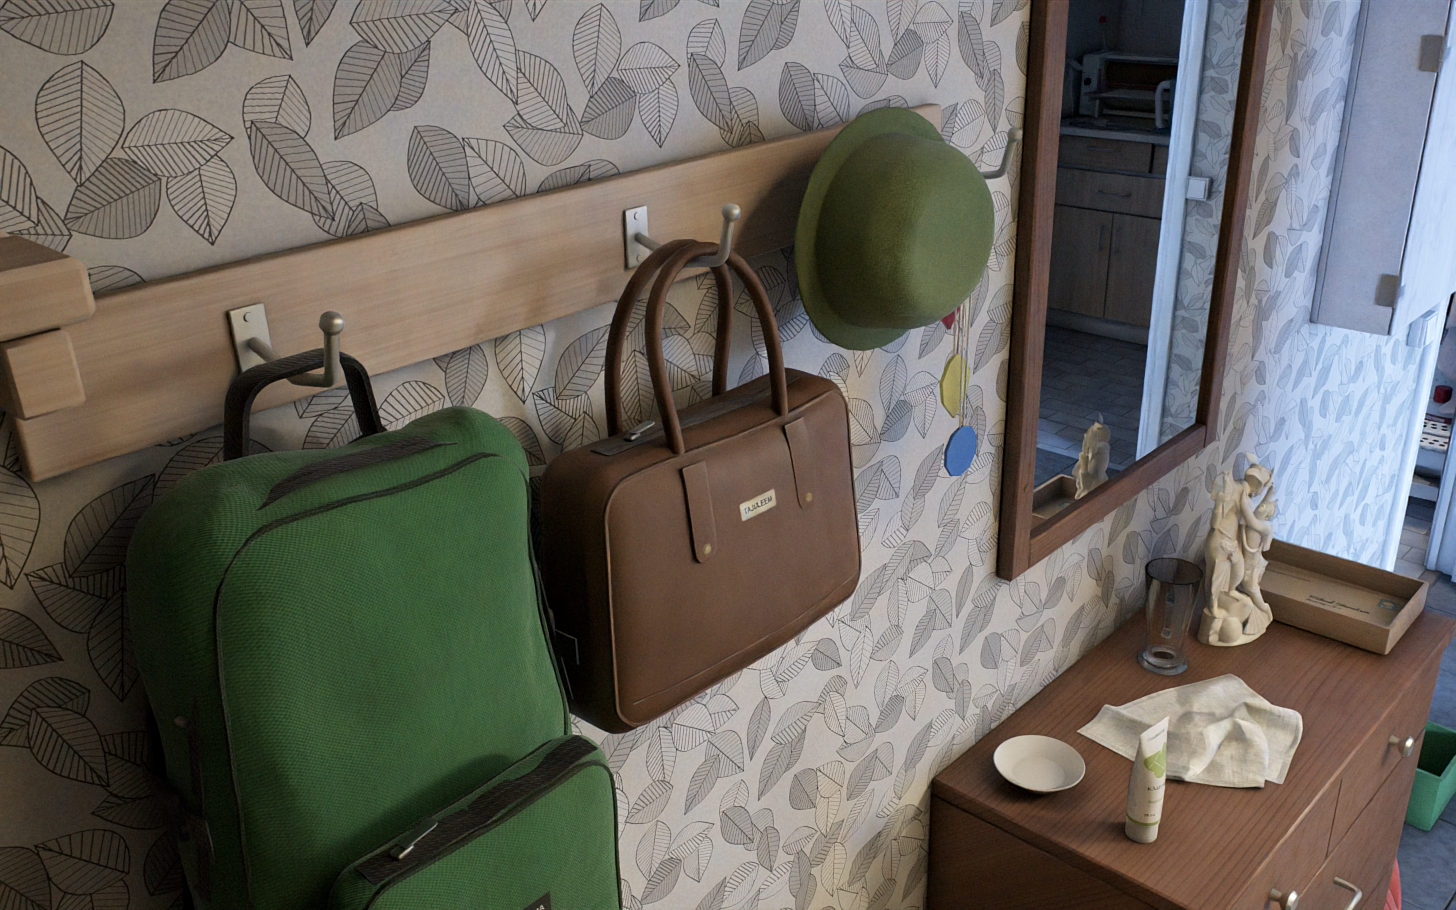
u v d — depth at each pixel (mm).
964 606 1518
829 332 1058
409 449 741
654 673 926
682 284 1031
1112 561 1799
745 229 1044
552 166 905
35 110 655
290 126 757
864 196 994
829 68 1092
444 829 721
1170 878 1400
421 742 751
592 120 920
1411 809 2692
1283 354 2080
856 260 999
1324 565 1965
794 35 1050
